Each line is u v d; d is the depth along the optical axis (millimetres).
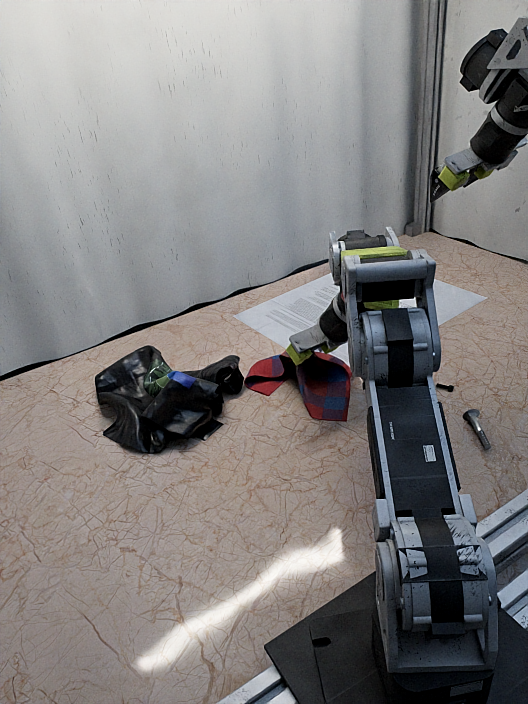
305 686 471
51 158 917
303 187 1219
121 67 915
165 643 564
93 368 1025
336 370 920
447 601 368
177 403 814
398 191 1347
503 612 499
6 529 715
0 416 927
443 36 1192
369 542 641
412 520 407
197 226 1115
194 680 530
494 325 1008
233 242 1184
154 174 1024
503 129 698
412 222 1440
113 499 740
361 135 1220
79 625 591
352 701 449
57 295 1013
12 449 851
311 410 844
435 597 368
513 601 523
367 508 684
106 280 1065
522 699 438
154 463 791
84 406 927
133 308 1130
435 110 1256
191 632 571
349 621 507
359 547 637
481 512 661
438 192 782
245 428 836
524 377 871
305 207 1245
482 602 368
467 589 367
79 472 792
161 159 1025
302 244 1288
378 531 420
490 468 718
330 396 877
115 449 826
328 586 599
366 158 1261
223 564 637
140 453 813
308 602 586
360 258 556
